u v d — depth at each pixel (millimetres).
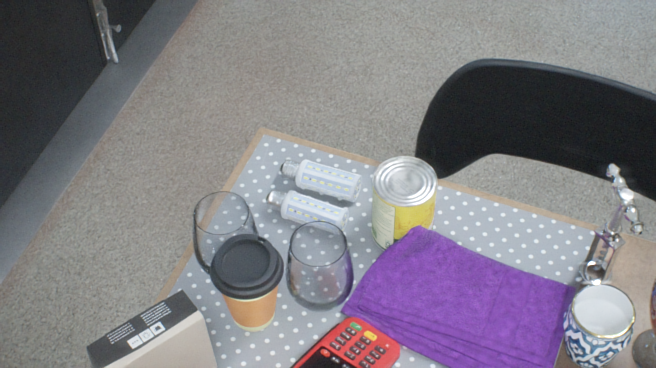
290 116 2410
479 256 1240
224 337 1192
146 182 2292
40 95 2264
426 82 2472
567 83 1382
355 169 1348
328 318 1206
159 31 2597
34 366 2001
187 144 2361
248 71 2506
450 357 1161
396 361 1168
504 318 1184
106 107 2433
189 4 2662
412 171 1215
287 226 1291
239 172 1349
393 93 2451
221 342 1188
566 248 1262
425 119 1467
